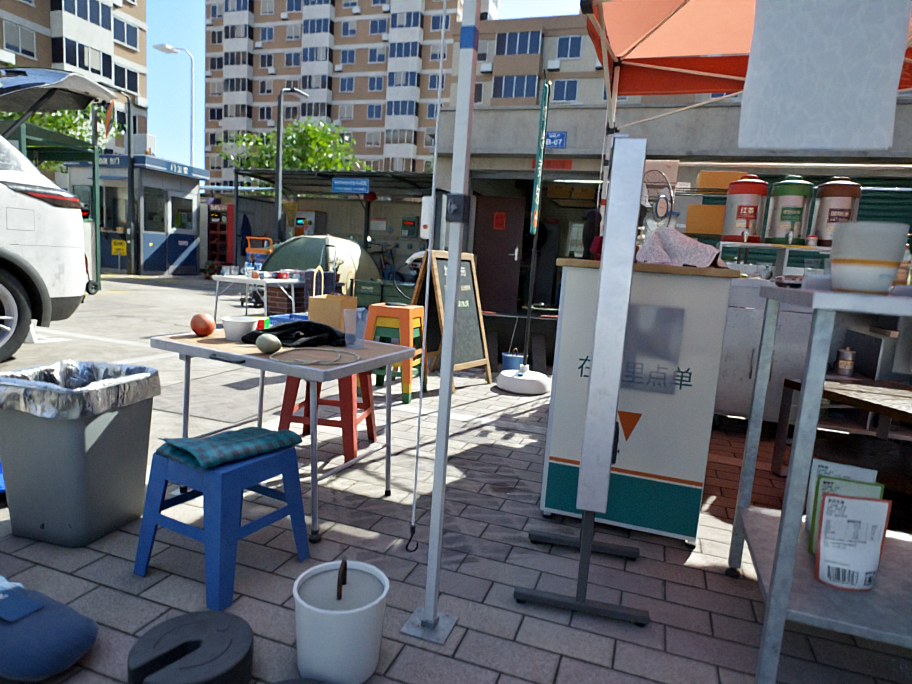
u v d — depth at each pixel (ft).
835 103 3.264
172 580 4.919
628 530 6.485
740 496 5.514
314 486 5.652
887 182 22.995
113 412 5.411
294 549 5.566
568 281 6.214
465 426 10.088
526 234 43.065
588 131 25.914
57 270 12.777
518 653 4.307
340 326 7.858
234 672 3.578
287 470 5.157
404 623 4.564
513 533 6.217
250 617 4.504
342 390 7.845
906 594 4.140
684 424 5.994
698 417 5.942
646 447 6.147
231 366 13.649
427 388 12.806
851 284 3.623
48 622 3.830
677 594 5.255
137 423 5.733
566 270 6.210
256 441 4.981
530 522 6.511
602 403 4.412
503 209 32.579
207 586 4.579
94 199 29.044
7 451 5.260
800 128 3.333
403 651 4.240
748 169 24.027
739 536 5.558
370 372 6.224
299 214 49.680
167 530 5.757
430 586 4.472
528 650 4.349
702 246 6.850
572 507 6.487
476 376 14.520
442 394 4.253
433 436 9.395
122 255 44.170
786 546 3.794
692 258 6.868
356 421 7.989
